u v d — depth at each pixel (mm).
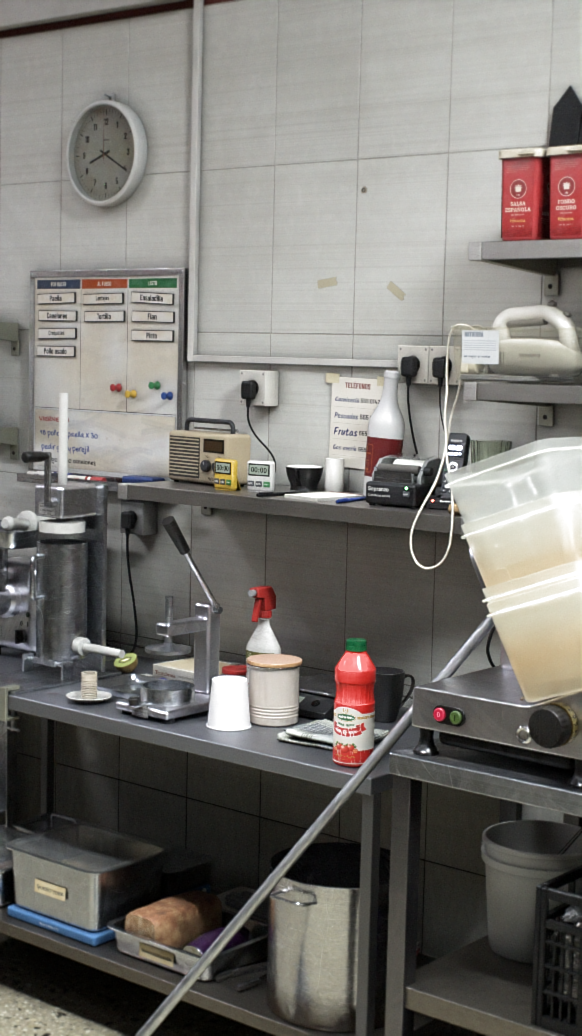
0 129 4469
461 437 3390
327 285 3774
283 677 3439
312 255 3798
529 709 2702
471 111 3494
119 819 4340
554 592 2596
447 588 3614
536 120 3394
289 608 3912
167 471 4117
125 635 4280
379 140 3654
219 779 4095
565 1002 2825
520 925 3019
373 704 3135
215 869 4124
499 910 3049
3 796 4540
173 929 3585
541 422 3423
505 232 3183
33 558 3831
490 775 2736
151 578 4204
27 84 4387
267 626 3683
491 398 3156
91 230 4264
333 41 3719
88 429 4292
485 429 3523
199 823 4150
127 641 4276
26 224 4425
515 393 3121
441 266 3569
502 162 3176
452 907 3660
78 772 4431
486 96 3468
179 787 4188
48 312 4356
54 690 3764
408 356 3579
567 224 3094
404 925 2888
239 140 3919
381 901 3217
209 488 3753
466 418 3553
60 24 4300
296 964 3240
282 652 3935
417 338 3623
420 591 3661
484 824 3590
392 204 3643
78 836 3994
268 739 3339
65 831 3963
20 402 4487
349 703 3115
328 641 3841
